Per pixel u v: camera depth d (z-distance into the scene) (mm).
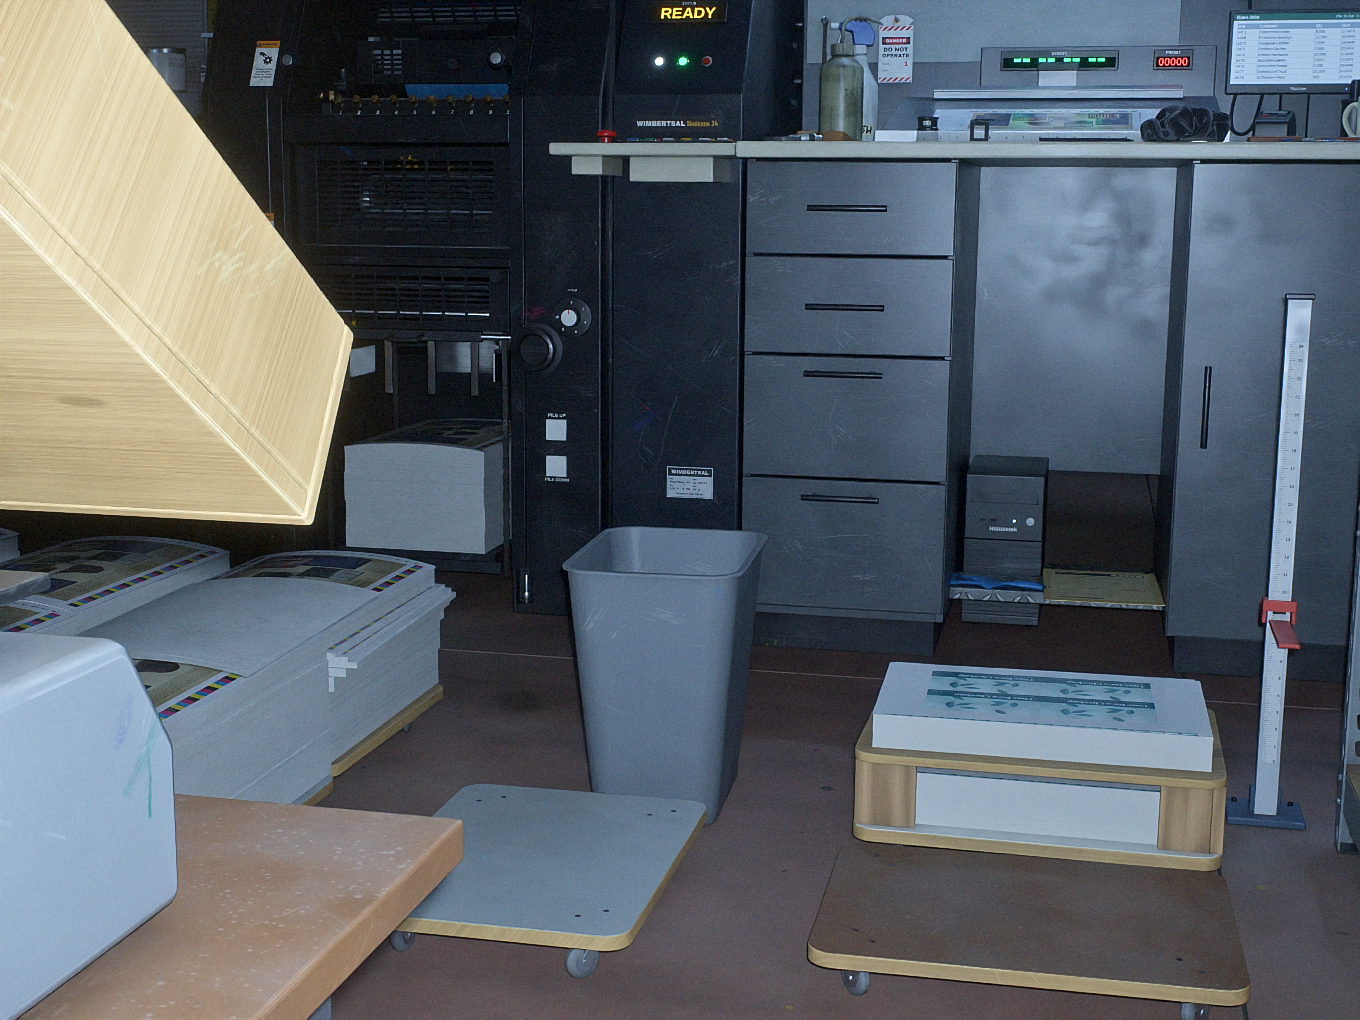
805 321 3426
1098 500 5450
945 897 2110
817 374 3394
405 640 2840
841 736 3002
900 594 3474
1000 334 3980
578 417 3773
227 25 3878
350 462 3992
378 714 2770
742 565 2514
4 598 752
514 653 3534
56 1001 770
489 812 2389
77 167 611
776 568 3520
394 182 4208
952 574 3678
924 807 2357
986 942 1982
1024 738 2310
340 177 3857
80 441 750
